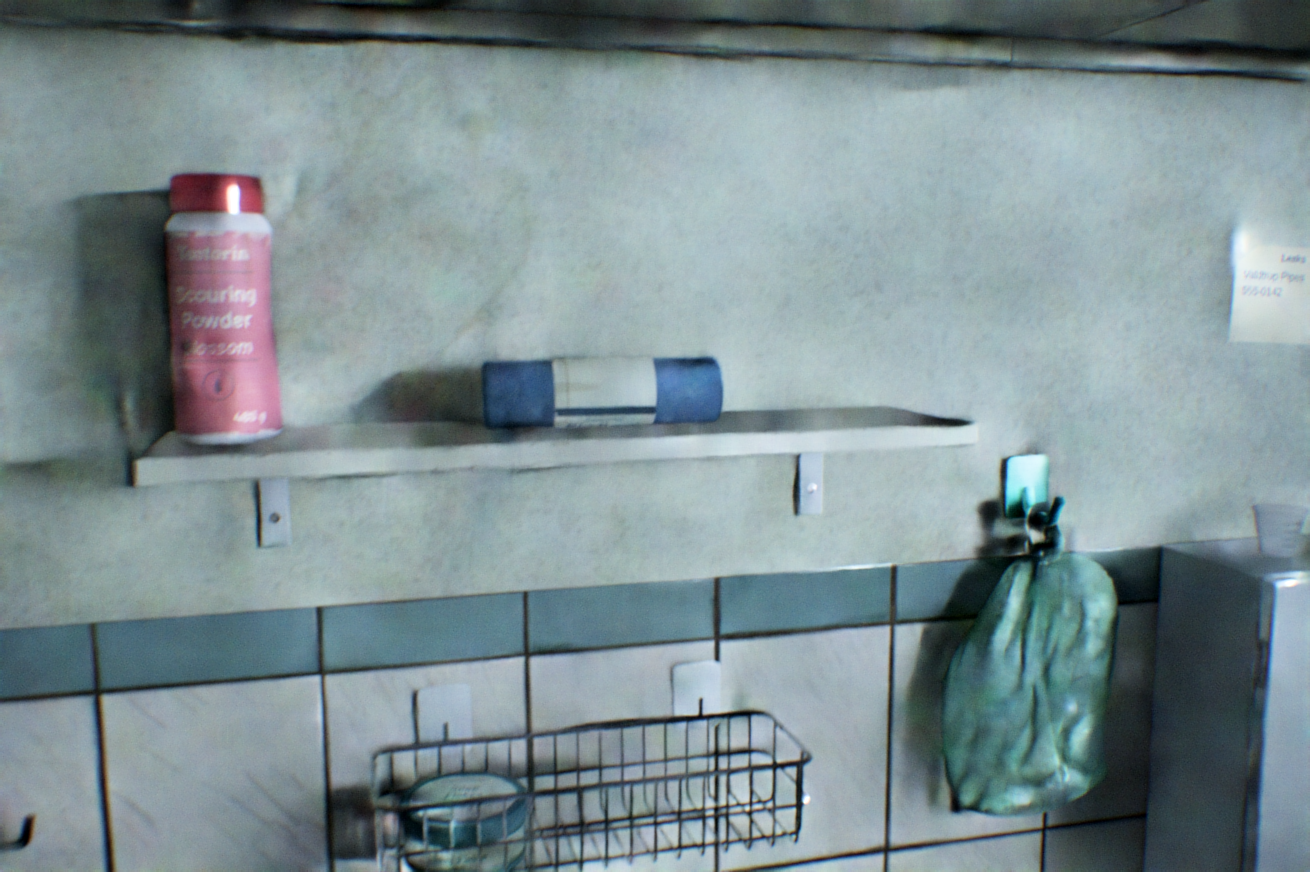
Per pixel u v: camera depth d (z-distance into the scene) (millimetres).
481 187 855
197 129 803
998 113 950
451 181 850
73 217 791
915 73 927
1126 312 1005
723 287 912
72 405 807
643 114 878
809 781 989
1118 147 982
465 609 895
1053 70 957
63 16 755
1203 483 1048
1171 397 1028
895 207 938
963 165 948
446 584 889
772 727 974
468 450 738
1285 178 1027
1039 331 986
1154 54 954
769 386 933
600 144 873
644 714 944
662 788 956
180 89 797
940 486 983
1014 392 988
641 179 884
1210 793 996
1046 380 994
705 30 860
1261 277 1032
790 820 990
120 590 831
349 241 838
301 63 814
